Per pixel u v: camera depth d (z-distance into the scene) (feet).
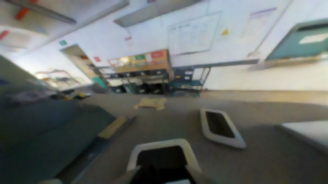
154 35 4.419
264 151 0.308
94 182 0.270
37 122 0.306
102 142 0.401
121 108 0.778
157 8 3.228
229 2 2.963
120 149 0.374
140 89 6.024
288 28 3.070
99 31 5.035
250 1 2.834
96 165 0.319
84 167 0.301
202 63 4.910
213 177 0.253
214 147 0.340
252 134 0.380
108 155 0.353
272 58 4.073
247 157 0.295
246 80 5.013
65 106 0.440
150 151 0.321
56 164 0.276
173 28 3.950
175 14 3.573
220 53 4.268
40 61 9.671
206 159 0.302
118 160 0.329
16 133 0.255
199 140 0.378
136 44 5.060
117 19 3.700
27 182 0.225
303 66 3.805
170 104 0.755
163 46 4.738
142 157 0.302
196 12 3.365
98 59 6.912
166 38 4.381
